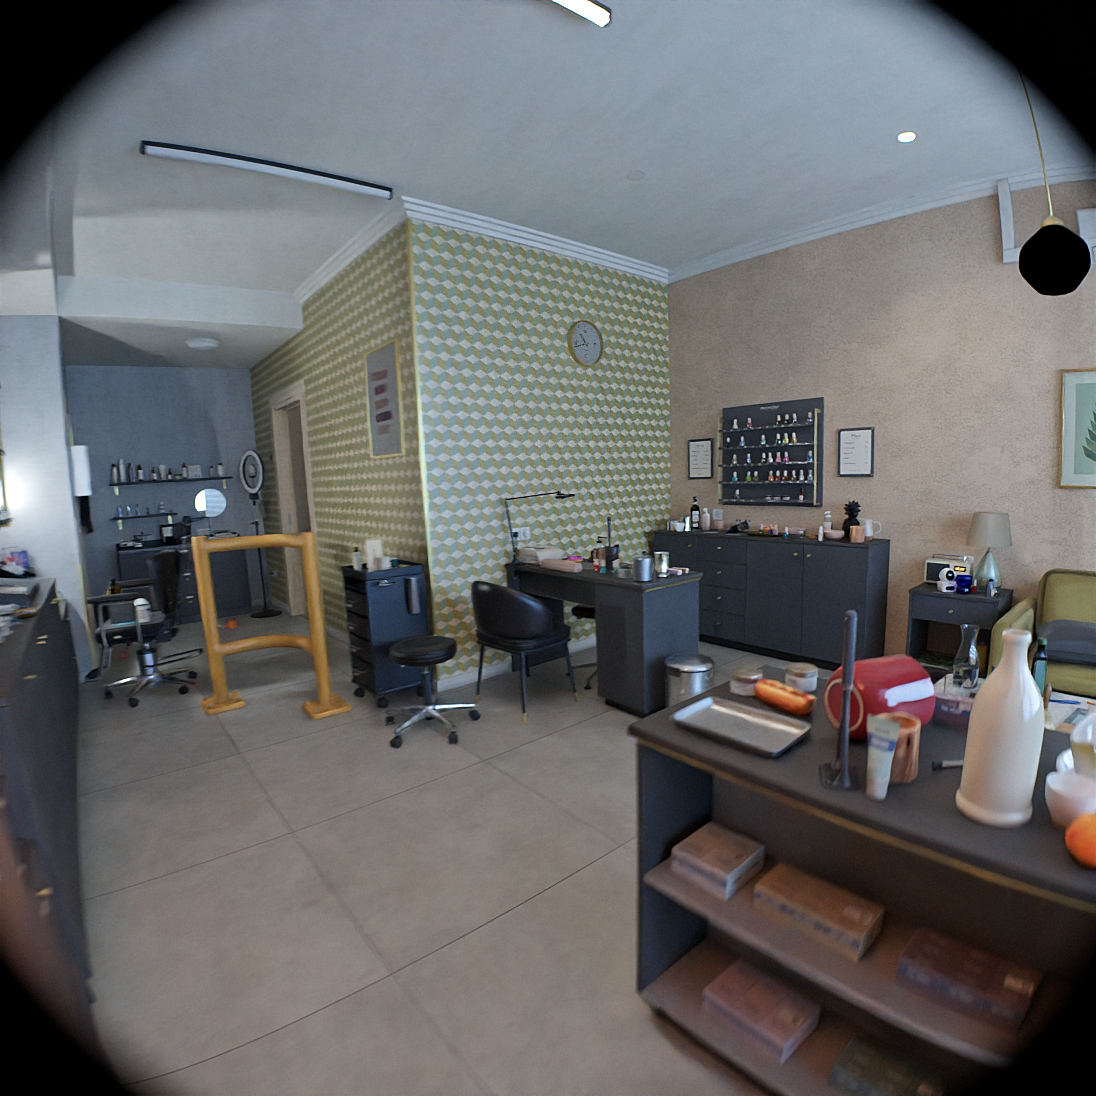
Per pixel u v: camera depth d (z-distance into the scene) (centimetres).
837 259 364.2
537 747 289.4
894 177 295.9
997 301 298.6
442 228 340.3
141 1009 133.0
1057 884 66.2
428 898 183.9
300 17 168.7
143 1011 132.4
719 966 139.8
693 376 463.9
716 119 248.1
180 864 198.4
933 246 318.9
